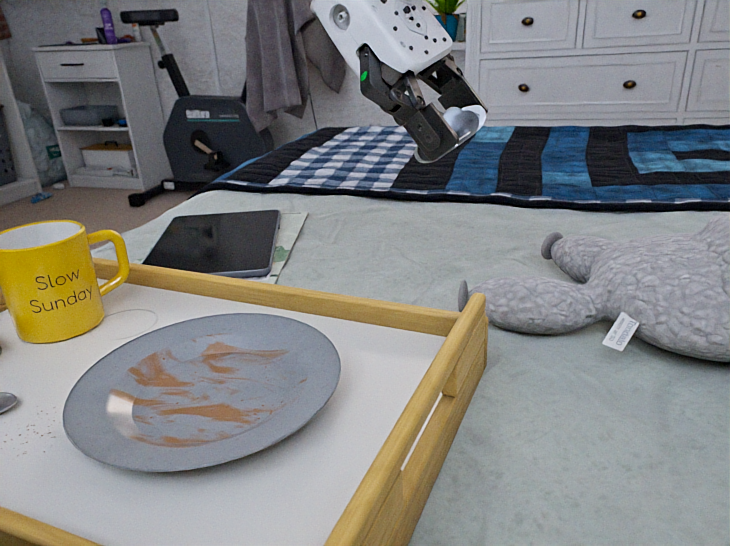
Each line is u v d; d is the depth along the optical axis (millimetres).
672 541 357
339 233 885
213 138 2946
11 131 3267
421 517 382
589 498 389
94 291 576
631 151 1192
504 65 2265
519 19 2188
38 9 3450
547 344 568
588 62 2174
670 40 2072
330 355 475
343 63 2869
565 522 374
